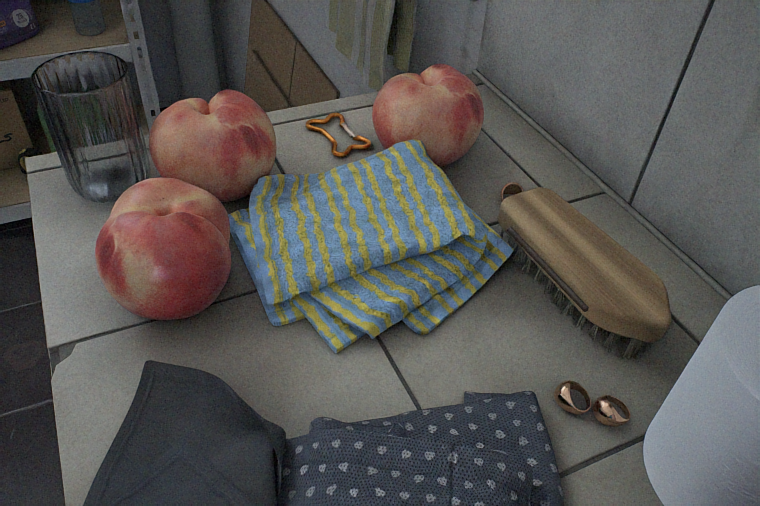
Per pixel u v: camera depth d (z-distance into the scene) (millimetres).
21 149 1683
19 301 1542
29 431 1297
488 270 466
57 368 398
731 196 447
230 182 483
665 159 492
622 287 415
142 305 389
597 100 542
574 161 584
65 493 341
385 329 425
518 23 613
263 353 414
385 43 737
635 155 519
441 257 456
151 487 336
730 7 411
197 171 474
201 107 495
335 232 454
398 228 459
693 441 320
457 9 718
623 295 410
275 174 553
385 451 340
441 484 327
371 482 326
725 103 432
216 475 336
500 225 481
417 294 434
